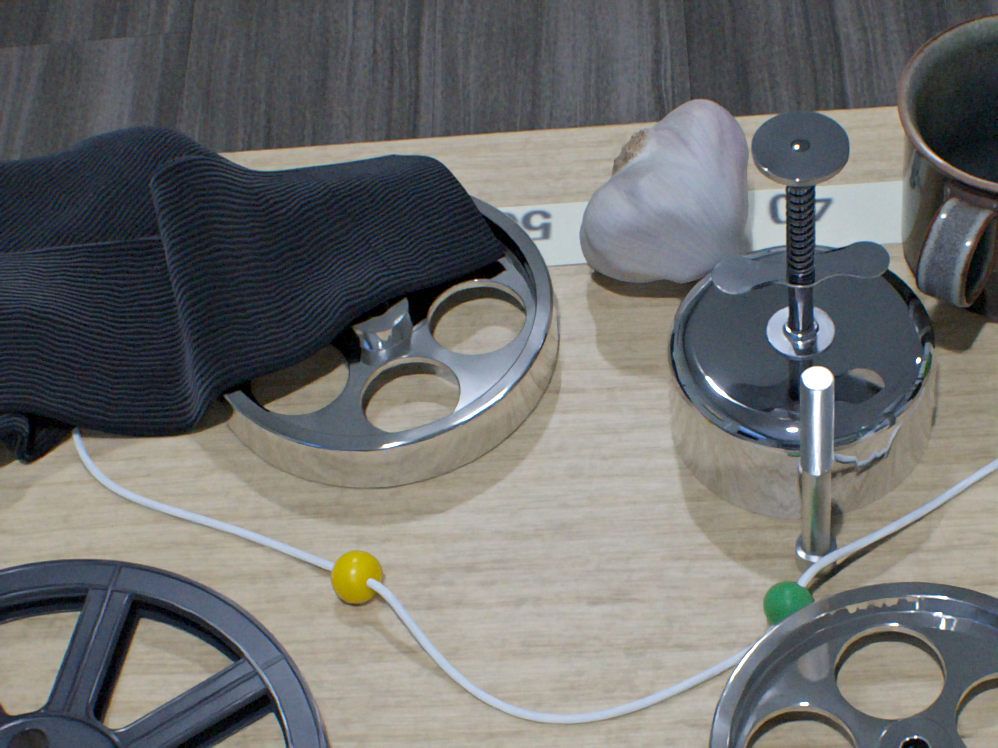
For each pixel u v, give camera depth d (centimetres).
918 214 78.9
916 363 74.5
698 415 74.4
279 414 78.4
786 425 73.2
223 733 72.2
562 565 75.5
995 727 70.9
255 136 221.8
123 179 86.2
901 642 73.0
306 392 80.6
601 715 71.8
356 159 87.2
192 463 79.0
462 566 75.8
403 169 83.4
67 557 77.0
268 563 76.3
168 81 227.3
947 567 74.5
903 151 79.2
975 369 79.3
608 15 228.8
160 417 79.9
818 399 68.0
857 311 75.8
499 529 76.6
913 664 72.5
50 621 75.5
